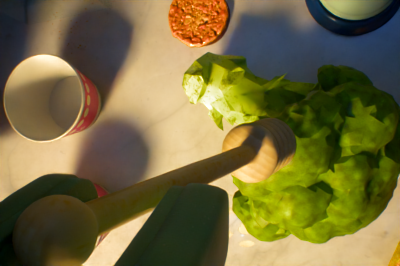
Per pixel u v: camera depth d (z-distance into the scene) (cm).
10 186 40.7
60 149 39.6
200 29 36.1
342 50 34.3
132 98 38.2
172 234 5.8
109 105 38.6
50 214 5.6
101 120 38.8
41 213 5.6
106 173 38.6
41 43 40.3
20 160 40.5
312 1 34.1
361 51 34.0
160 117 37.6
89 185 8.3
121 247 38.1
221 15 35.7
